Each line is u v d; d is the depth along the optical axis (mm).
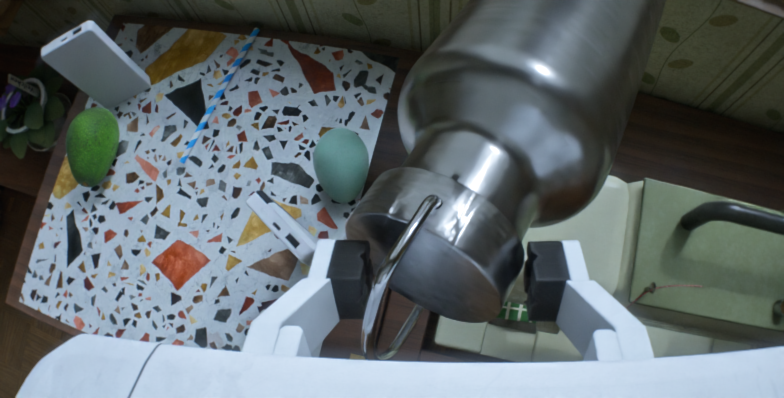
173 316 531
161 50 629
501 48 145
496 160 144
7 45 854
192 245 551
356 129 572
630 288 295
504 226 134
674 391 89
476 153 144
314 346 137
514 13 155
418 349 503
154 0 626
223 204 561
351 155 504
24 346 1309
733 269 290
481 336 499
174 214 563
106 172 560
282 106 588
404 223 130
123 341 109
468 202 131
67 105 785
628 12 170
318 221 547
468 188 133
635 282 295
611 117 151
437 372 99
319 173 513
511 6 159
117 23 653
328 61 599
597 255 303
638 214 312
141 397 96
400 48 597
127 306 538
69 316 540
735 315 282
